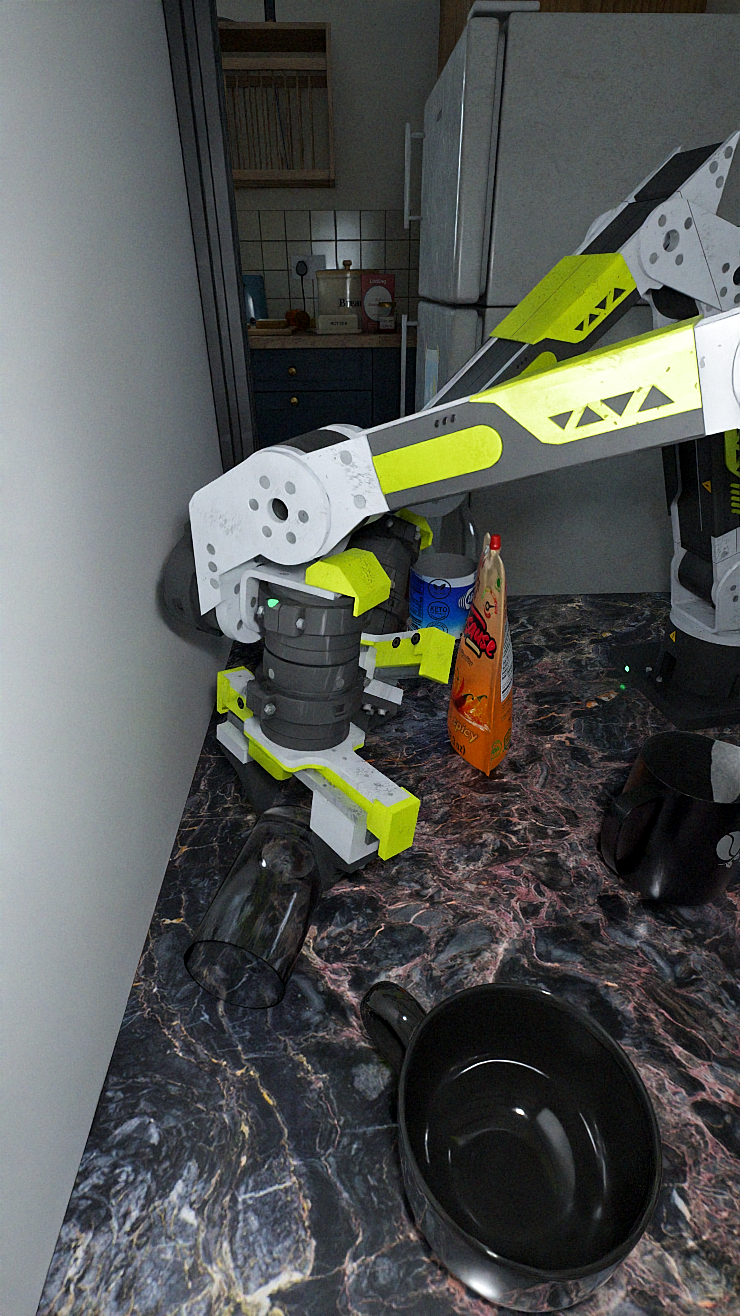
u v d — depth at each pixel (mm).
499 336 451
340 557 335
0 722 252
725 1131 322
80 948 320
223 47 2248
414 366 2352
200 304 632
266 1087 342
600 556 1424
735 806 386
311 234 2591
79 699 326
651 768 470
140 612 425
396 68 2340
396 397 2406
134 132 440
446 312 1212
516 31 956
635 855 433
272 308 2725
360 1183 305
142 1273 278
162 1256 283
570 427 218
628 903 440
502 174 1047
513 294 1141
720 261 415
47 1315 267
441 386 1289
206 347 655
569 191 1064
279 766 367
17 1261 254
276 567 352
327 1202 299
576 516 1371
